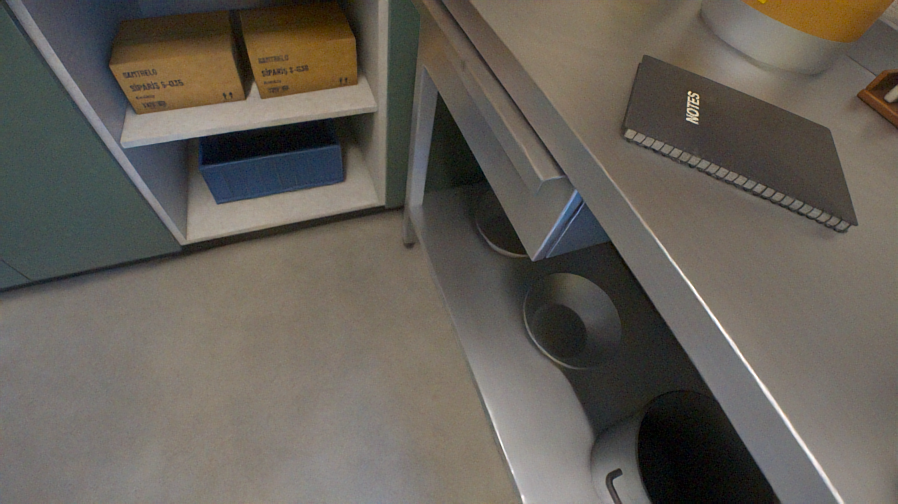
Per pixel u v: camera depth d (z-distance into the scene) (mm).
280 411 977
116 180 837
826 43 426
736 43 479
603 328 904
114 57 765
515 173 472
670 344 948
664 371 905
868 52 505
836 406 215
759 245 284
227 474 882
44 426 881
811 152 346
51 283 1089
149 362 1003
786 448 210
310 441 946
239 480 879
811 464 197
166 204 1003
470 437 994
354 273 1231
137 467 864
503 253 1011
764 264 274
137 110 845
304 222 1276
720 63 450
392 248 1301
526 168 382
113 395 945
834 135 392
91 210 875
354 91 986
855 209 324
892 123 426
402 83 895
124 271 1141
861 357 237
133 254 1040
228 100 905
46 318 1030
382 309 1172
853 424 210
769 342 236
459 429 1002
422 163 975
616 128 346
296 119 914
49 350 983
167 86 826
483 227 1067
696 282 257
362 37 964
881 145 395
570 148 345
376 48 844
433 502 901
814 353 235
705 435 701
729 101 378
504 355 887
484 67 460
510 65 408
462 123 592
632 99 356
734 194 314
